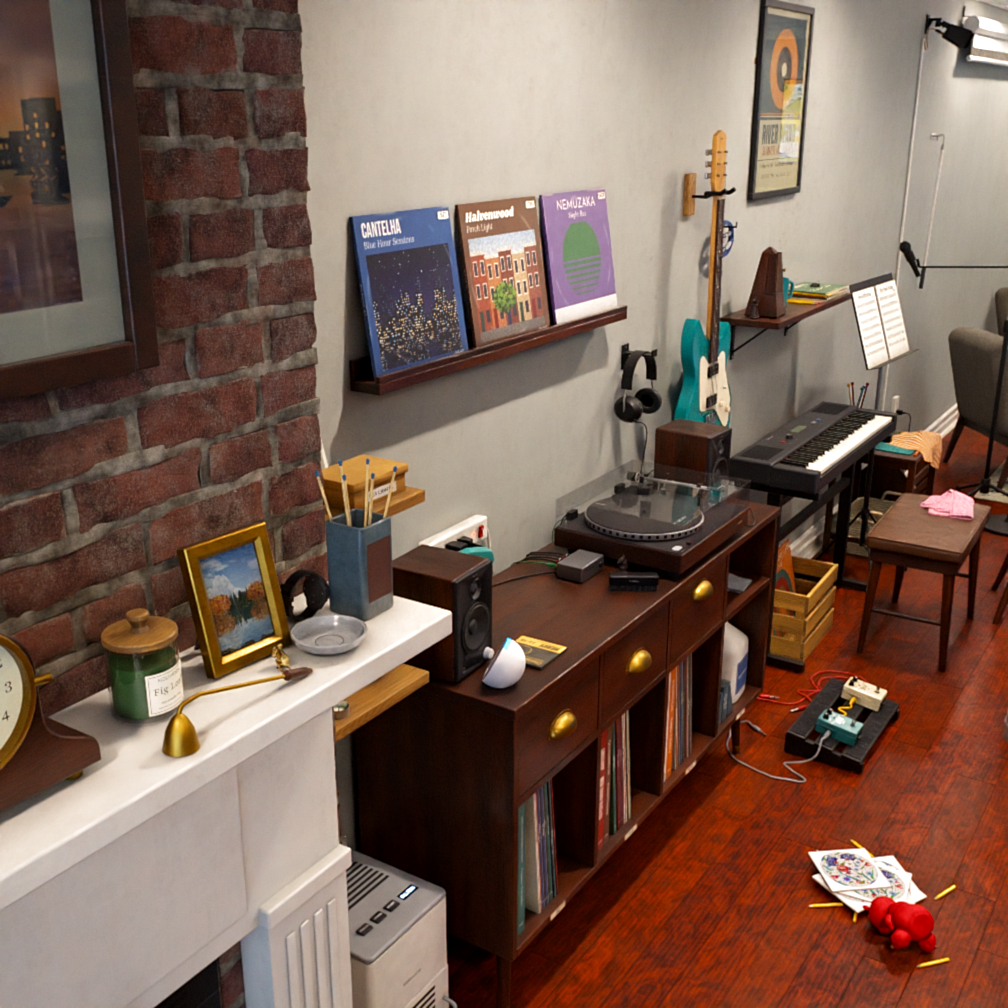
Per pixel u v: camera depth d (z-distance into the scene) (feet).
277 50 4.825
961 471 20.535
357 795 8.402
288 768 5.437
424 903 7.239
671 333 11.518
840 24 14.008
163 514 4.753
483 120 8.230
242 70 4.687
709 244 11.910
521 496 9.614
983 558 16.573
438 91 7.744
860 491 17.674
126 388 4.477
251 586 4.858
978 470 20.595
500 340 8.592
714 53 11.207
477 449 8.925
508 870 7.570
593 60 9.344
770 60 12.320
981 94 20.749
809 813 10.576
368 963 6.776
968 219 21.648
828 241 15.073
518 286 8.769
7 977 4.249
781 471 12.474
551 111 8.955
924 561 13.001
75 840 3.711
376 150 7.326
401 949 7.023
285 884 5.574
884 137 16.318
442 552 7.682
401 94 7.433
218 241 4.739
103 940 4.616
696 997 8.387
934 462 16.545
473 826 7.636
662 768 9.484
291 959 5.633
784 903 9.380
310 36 6.671
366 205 7.339
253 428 5.108
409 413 8.110
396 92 7.388
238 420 5.009
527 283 8.870
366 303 7.339
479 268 8.343
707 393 11.602
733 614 10.273
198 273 4.680
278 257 5.040
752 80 12.088
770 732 11.945
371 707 6.775
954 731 11.973
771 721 12.159
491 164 8.408
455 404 8.566
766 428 14.350
